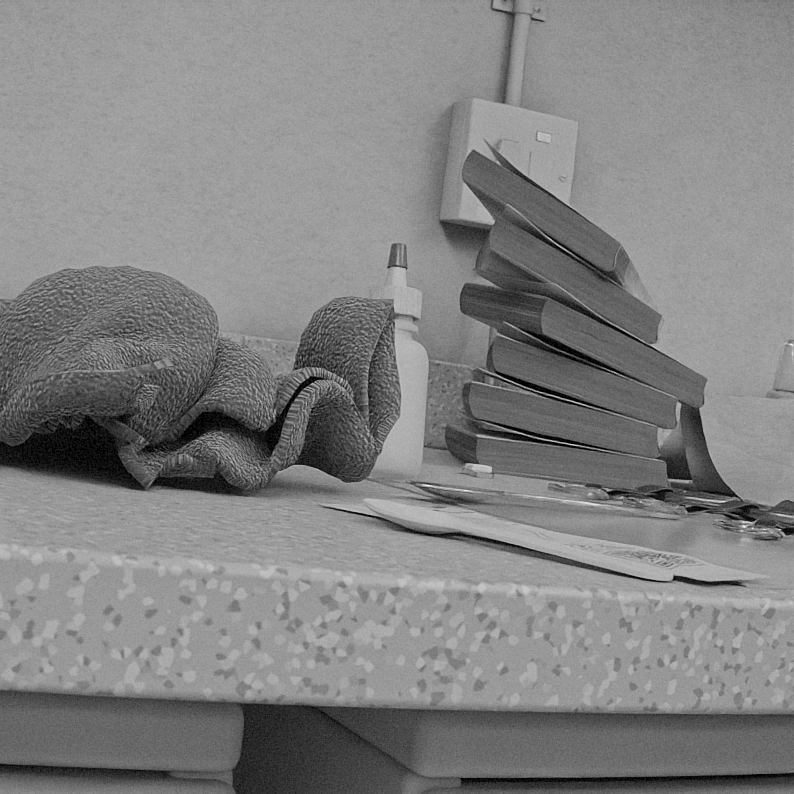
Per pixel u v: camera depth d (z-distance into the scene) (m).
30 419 0.479
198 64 1.000
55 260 0.978
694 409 0.904
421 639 0.362
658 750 0.486
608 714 0.481
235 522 0.428
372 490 0.612
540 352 0.857
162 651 0.338
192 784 0.429
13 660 0.325
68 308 0.511
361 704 0.359
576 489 0.728
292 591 0.348
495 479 0.796
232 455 0.507
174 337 0.514
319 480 0.630
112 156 0.985
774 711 0.407
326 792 0.511
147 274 0.523
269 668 0.348
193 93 1.001
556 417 0.857
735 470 0.857
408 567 0.377
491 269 0.948
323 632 0.352
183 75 0.997
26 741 0.407
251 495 0.520
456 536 0.469
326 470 0.586
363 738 0.492
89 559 0.330
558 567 0.418
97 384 0.466
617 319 0.857
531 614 0.373
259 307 1.035
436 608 0.363
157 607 0.336
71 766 0.415
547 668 0.377
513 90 1.078
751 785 0.507
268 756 0.562
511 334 0.937
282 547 0.385
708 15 1.152
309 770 0.526
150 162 0.995
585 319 0.845
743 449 0.878
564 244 0.857
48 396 0.472
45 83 0.962
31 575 0.325
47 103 0.964
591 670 0.382
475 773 0.461
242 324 1.031
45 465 0.531
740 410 0.900
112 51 0.977
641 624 0.386
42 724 0.409
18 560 0.323
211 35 1.002
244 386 0.514
